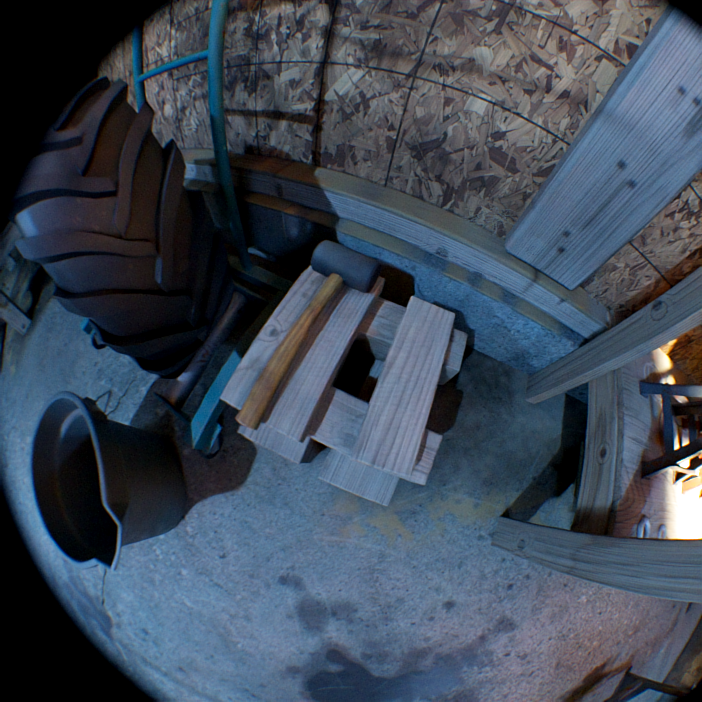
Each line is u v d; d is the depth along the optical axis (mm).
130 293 158
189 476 417
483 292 574
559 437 741
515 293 587
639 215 315
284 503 474
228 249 686
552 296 550
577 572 285
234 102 329
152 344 214
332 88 317
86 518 147
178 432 447
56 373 284
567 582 532
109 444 200
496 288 591
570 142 306
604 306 589
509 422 714
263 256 702
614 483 363
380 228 548
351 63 265
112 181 90
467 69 249
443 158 427
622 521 316
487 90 277
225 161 279
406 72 276
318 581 413
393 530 516
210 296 318
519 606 477
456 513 569
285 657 275
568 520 628
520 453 682
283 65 258
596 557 273
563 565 322
